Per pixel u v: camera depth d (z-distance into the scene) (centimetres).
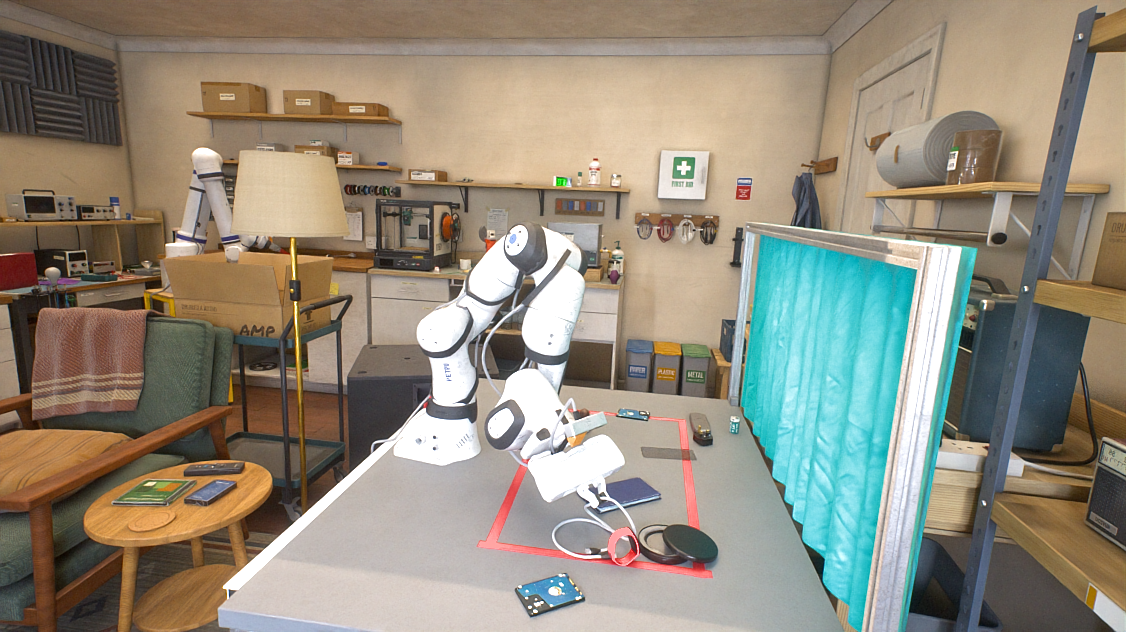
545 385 118.3
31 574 152.2
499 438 116.7
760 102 359.7
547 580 98.4
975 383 112.3
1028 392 111.1
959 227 190.1
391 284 358.5
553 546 109.2
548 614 91.3
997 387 111.8
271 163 164.3
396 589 95.7
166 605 158.0
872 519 87.7
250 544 220.9
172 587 165.0
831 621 92.8
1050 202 89.7
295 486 231.8
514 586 97.5
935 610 136.5
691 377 363.4
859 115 292.0
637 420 175.5
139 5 342.9
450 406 141.7
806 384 124.0
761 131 362.5
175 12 352.1
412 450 145.5
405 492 127.0
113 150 426.5
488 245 369.8
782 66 354.1
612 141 378.5
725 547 111.4
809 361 123.0
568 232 344.1
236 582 96.7
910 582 73.0
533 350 121.6
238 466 169.3
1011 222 163.6
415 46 386.7
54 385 204.8
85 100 402.4
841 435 103.9
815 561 184.8
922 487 73.8
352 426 269.2
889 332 84.2
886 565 72.5
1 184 357.7
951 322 68.6
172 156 433.2
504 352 415.0
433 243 359.6
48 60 375.5
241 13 346.4
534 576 100.3
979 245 178.1
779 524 120.5
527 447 110.0
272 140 417.9
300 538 108.9
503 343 413.9
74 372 203.4
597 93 374.7
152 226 441.5
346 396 387.4
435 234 362.0
